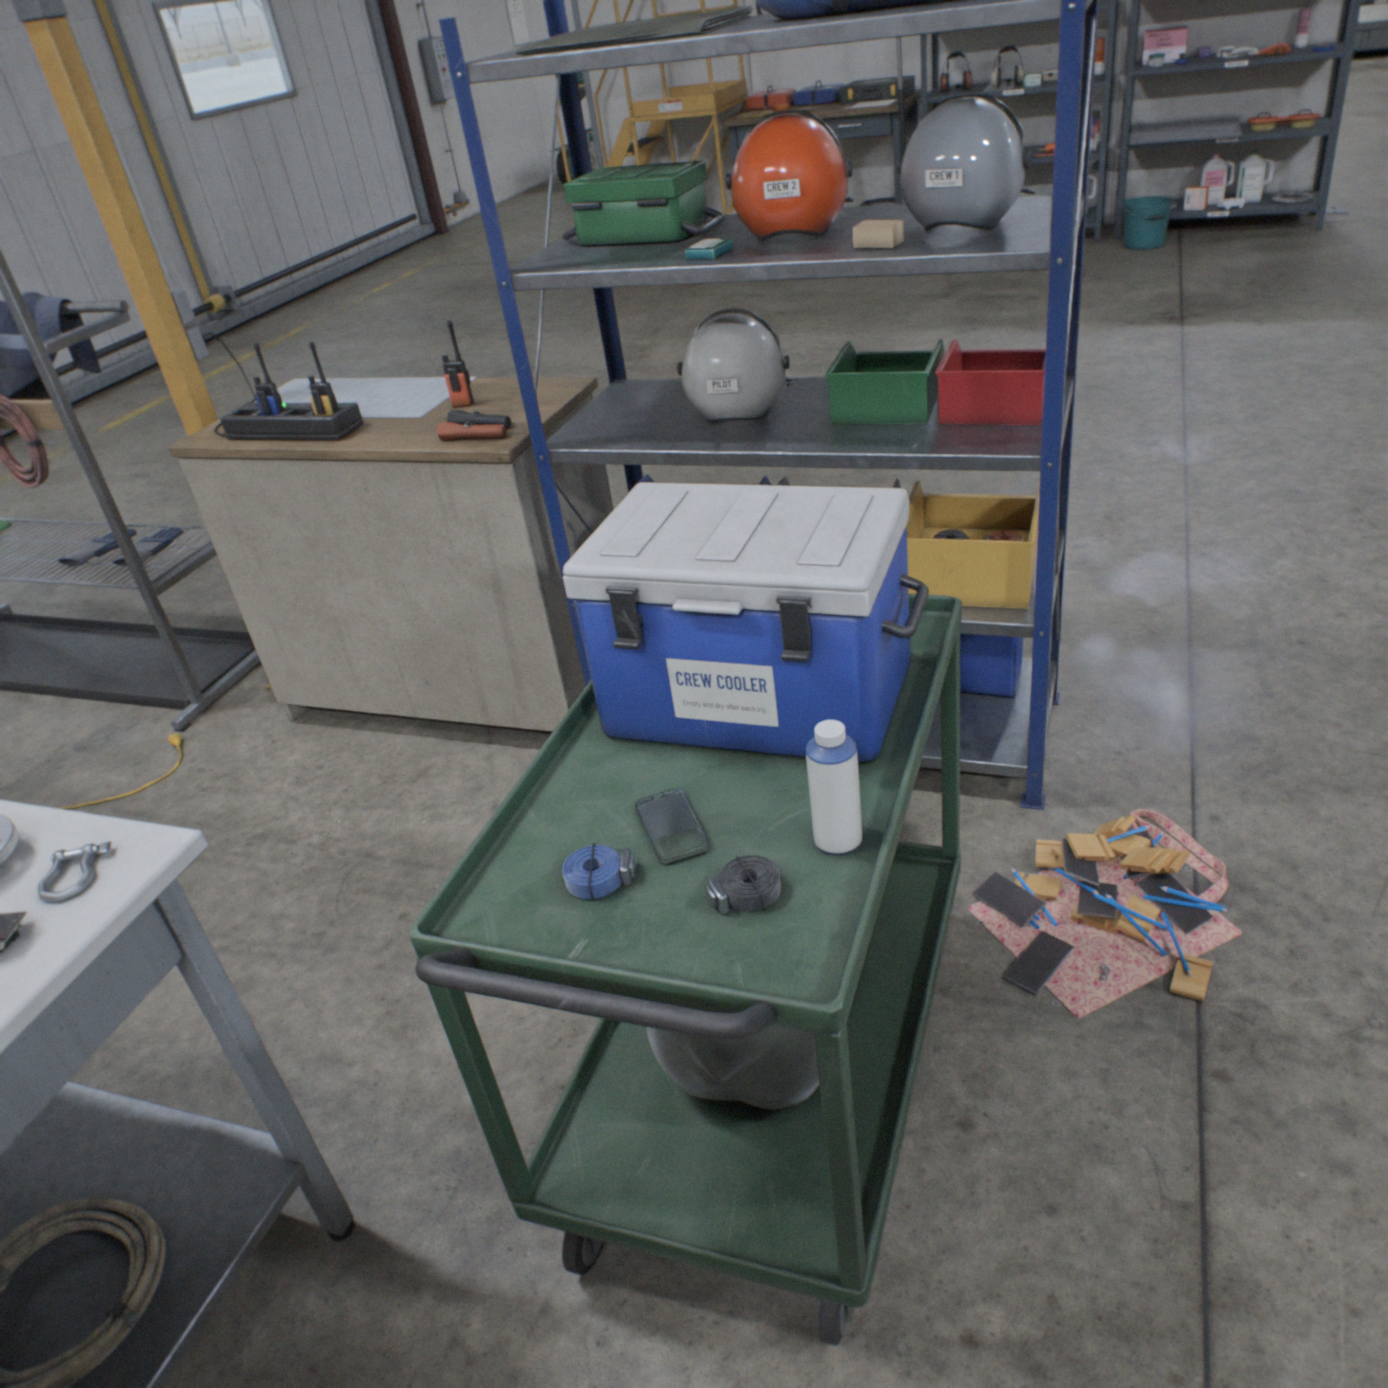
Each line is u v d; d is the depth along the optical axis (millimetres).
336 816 3073
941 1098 2115
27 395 3536
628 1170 1830
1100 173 6993
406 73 9467
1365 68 11846
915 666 1880
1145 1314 1752
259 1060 1761
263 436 2929
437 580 2966
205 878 2917
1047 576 2410
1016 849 2650
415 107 9620
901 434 2454
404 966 2568
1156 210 6762
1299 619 3319
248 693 3688
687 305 7104
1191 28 6821
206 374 7090
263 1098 1789
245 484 2989
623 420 2741
